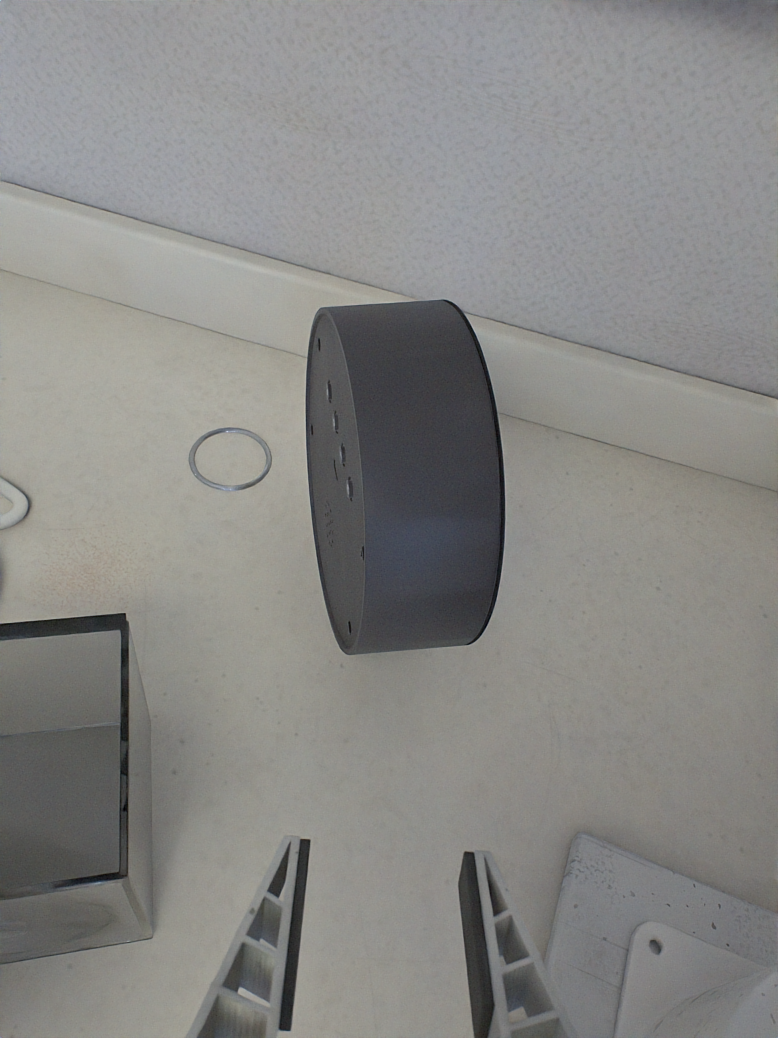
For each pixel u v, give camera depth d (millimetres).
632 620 385
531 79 331
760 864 328
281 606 366
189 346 450
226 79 362
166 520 384
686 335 399
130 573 366
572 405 432
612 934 296
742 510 433
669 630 385
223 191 404
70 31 364
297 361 454
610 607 388
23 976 276
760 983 223
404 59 337
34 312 449
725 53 307
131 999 276
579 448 444
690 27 304
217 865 302
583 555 403
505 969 140
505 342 413
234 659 349
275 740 331
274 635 358
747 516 431
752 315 383
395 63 339
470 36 325
